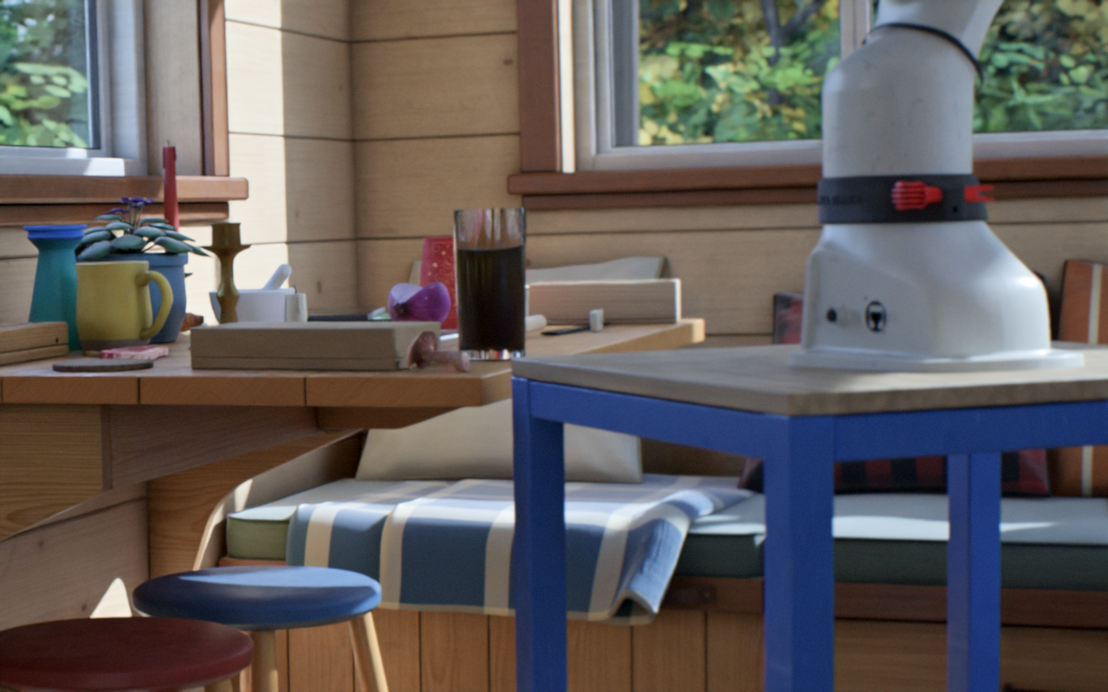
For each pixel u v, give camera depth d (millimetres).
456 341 2398
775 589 1454
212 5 3181
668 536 2910
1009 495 3067
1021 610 2739
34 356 2291
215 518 3244
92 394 2036
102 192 2815
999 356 1556
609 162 3653
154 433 2173
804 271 3442
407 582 3072
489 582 3021
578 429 3387
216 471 2979
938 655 2809
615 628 3000
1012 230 3296
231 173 3291
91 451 2075
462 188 3684
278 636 3228
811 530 1436
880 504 3062
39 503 2104
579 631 3023
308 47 3575
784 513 1438
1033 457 3056
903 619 2808
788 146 3540
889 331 1606
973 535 1932
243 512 3251
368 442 3575
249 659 2312
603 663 3011
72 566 2835
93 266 2360
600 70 3669
